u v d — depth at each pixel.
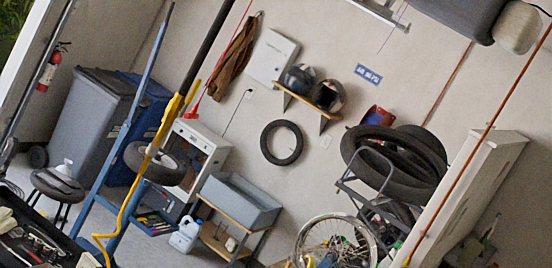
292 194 6.330
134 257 5.550
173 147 6.490
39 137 6.328
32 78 5.747
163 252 5.882
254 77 6.325
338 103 5.963
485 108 5.740
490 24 1.929
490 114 5.726
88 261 3.255
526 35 1.911
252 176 6.470
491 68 5.724
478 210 5.124
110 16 6.252
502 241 5.688
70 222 5.535
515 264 5.652
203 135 6.217
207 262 6.135
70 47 6.030
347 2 6.156
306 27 6.290
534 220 5.603
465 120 5.796
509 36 1.916
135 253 5.618
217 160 6.318
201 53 1.639
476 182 3.770
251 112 6.476
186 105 1.662
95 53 6.353
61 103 6.330
